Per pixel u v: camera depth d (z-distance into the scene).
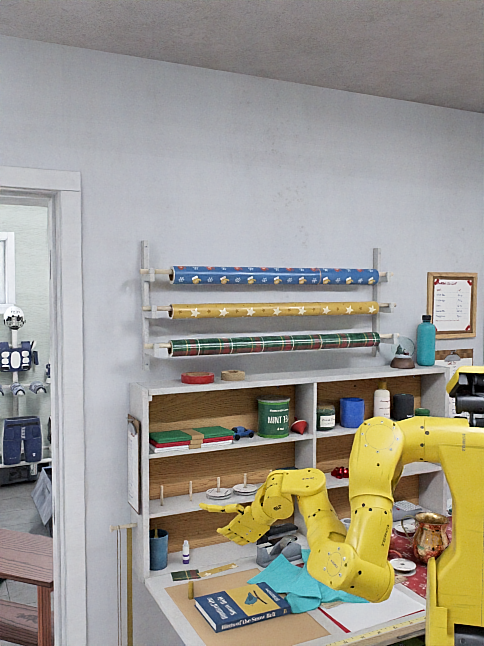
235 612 1.633
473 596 1.341
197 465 2.063
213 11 1.583
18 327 5.514
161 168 1.960
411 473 2.307
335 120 2.226
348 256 2.284
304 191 2.188
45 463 5.903
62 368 1.864
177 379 2.024
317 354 2.250
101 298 1.902
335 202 2.246
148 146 1.938
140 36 1.747
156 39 1.768
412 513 2.336
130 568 1.912
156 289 1.975
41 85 1.792
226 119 2.045
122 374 1.944
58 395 1.909
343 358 2.300
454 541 1.384
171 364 2.012
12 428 5.132
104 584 1.958
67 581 1.895
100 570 1.950
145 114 1.928
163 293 1.986
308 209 2.199
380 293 2.320
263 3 1.537
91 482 1.921
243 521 1.618
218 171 2.043
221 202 2.054
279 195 2.146
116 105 1.888
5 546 2.324
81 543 1.907
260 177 2.111
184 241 2.007
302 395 2.167
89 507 1.923
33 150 1.793
